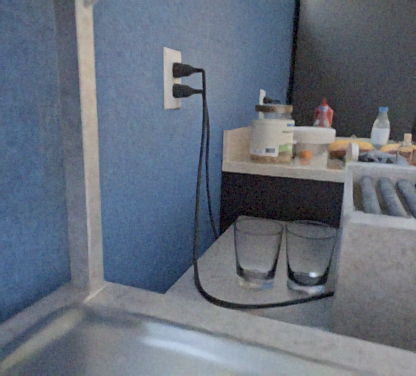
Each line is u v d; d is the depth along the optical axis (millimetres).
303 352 340
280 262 749
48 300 413
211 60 923
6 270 411
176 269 856
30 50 410
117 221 605
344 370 310
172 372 307
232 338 347
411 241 416
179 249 860
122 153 597
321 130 1320
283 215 1053
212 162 1012
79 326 365
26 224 430
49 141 449
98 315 379
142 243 691
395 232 419
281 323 383
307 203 1022
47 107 441
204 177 965
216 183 1064
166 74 699
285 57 1881
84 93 388
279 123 1036
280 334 365
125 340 346
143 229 689
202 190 962
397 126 1864
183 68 706
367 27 1822
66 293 428
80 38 374
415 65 1785
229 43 1038
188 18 774
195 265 682
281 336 362
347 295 454
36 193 439
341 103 1932
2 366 308
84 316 381
